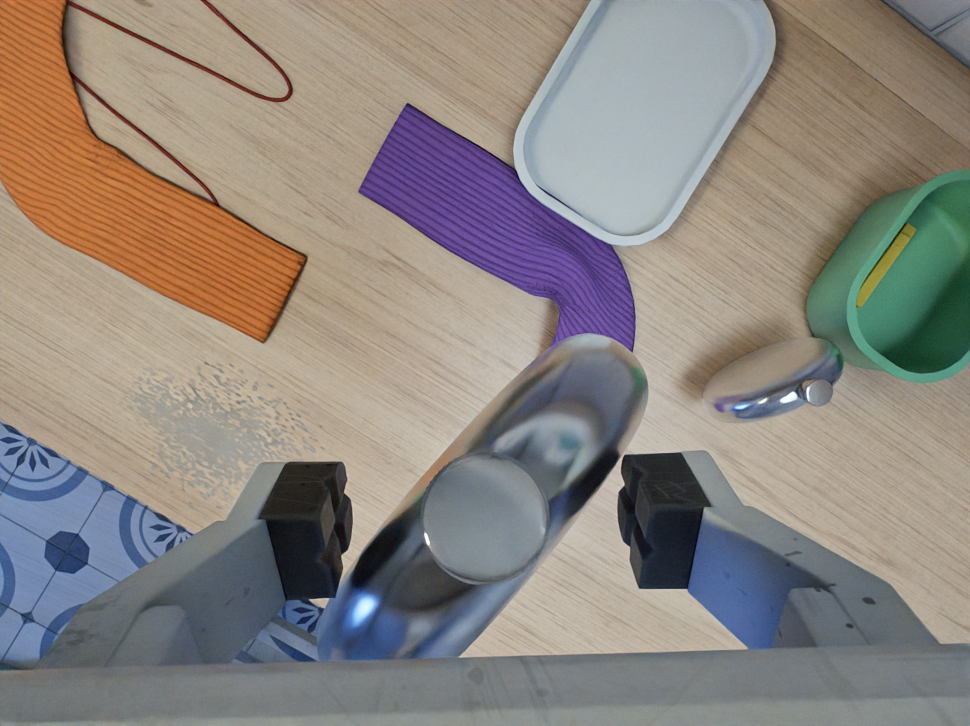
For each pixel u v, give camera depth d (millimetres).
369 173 430
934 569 489
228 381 451
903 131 443
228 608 83
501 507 75
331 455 461
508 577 74
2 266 435
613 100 430
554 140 432
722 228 448
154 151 429
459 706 50
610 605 484
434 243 443
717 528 85
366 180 431
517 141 417
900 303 456
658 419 465
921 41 435
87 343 444
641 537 95
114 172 422
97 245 432
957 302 439
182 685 53
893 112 441
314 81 426
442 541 75
